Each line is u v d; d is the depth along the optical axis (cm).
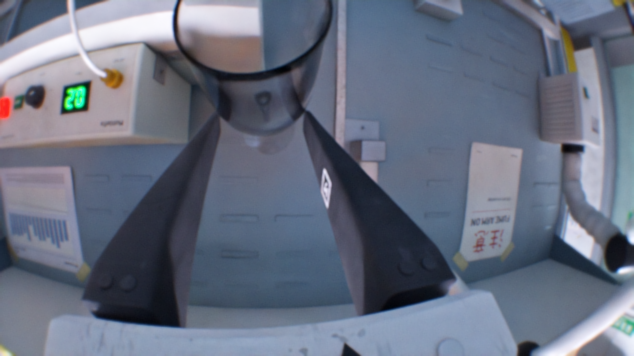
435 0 30.8
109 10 11.3
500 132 38.9
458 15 32.3
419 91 35.5
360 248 7.3
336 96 32.8
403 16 33.9
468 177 38.5
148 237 6.0
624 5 45.6
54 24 10.2
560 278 35.3
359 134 34.1
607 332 84.1
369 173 30.7
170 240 6.4
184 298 6.9
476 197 38.9
